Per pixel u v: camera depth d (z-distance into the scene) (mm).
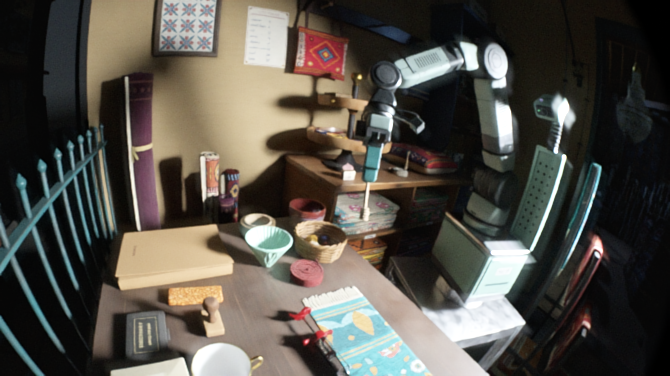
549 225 1422
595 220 3638
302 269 647
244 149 1310
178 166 1220
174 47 971
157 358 382
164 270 574
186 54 995
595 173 385
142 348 394
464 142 1989
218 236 734
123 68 932
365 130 513
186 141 1185
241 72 1138
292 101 1292
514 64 1486
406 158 1352
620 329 764
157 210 1145
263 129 1302
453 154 1560
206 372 379
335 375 398
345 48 1177
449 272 700
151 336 422
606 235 2924
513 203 1776
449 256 707
